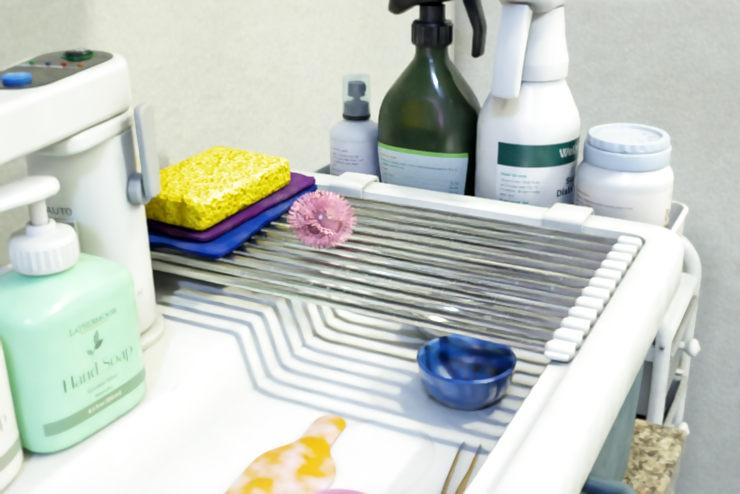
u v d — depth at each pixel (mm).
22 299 483
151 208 667
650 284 603
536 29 717
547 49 721
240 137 1062
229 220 678
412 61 790
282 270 634
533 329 551
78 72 527
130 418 538
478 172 772
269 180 711
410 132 794
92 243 569
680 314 1371
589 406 479
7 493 476
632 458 760
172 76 940
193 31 957
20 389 487
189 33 952
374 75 1332
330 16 1196
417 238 685
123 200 571
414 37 779
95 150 550
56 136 506
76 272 503
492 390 582
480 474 440
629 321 559
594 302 576
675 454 764
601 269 619
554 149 736
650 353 1330
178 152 968
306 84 1171
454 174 795
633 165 708
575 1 1463
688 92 1438
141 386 544
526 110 730
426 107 782
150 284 610
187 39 951
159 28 911
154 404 554
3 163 473
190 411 574
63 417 499
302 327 677
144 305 605
